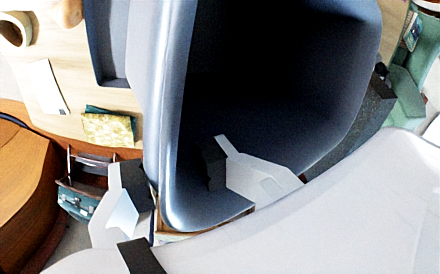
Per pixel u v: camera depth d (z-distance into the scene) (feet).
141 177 0.227
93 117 1.540
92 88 1.507
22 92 1.400
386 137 0.229
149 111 0.197
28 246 3.271
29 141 4.451
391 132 0.236
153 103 0.190
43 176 3.952
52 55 1.270
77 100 1.562
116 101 1.612
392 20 1.369
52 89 1.435
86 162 5.530
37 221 3.380
